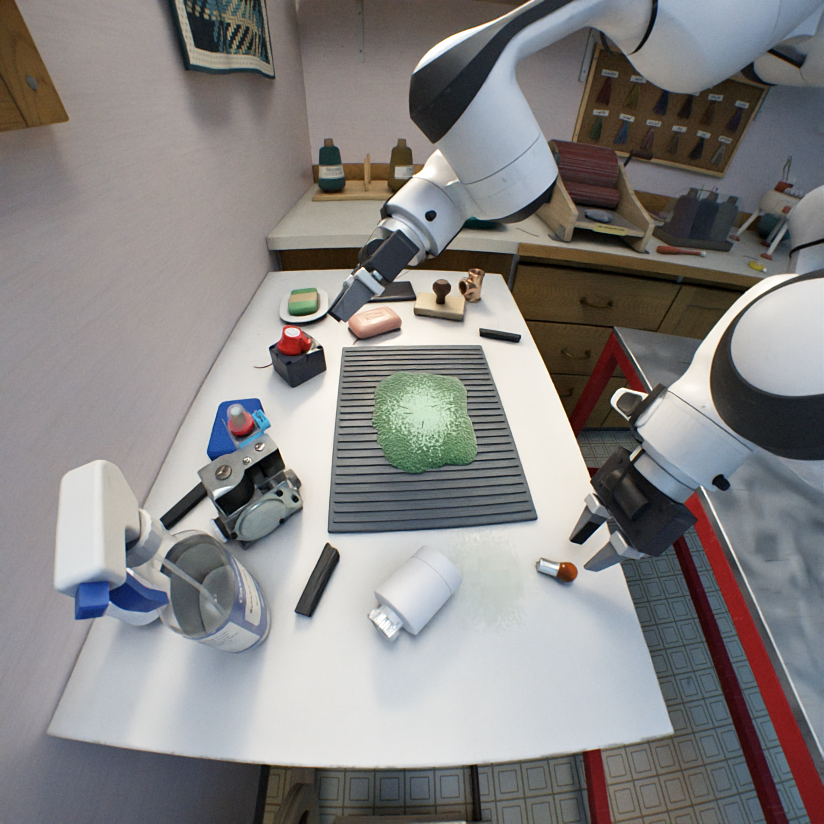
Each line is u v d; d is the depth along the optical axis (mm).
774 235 1083
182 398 494
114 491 160
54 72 231
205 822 444
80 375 301
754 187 1163
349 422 494
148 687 265
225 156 557
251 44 537
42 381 259
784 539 390
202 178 494
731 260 919
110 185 315
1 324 220
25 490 242
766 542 389
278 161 830
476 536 391
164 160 397
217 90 497
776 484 454
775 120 980
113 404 349
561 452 475
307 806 461
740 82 904
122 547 146
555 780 709
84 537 130
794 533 396
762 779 550
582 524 341
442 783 711
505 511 405
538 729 259
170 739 240
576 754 746
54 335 269
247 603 263
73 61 246
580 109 1017
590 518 335
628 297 957
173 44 373
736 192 1186
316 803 514
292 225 857
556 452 475
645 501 272
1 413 223
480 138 269
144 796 332
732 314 231
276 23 701
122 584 143
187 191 459
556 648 306
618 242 897
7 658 213
